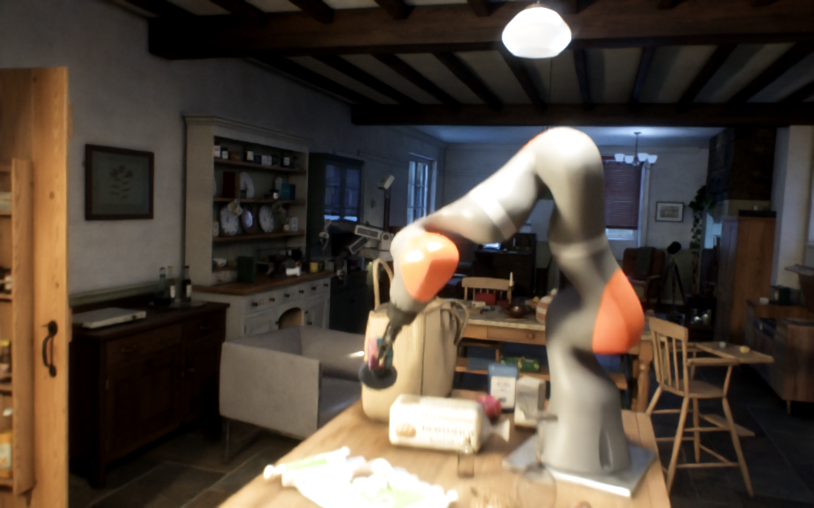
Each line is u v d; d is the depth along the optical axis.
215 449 3.985
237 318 4.585
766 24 3.215
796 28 3.180
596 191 1.415
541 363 6.525
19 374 2.523
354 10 3.817
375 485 1.461
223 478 3.589
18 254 2.486
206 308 4.212
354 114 7.639
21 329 2.520
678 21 3.329
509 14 3.568
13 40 3.272
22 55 3.327
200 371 4.207
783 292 6.175
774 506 3.509
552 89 6.162
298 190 6.070
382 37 3.777
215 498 3.342
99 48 3.824
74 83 3.661
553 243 1.536
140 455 3.848
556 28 2.259
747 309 6.503
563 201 1.435
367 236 6.001
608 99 6.591
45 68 2.486
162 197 4.452
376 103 7.401
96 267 3.907
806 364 5.084
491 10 3.593
